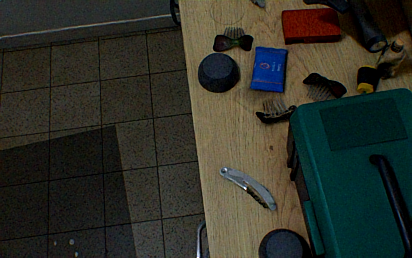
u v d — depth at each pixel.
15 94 1.939
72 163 1.803
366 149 0.711
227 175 0.860
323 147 0.715
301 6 1.021
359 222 0.666
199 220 1.692
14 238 1.694
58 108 1.903
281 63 0.944
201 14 1.024
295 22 0.973
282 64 0.944
